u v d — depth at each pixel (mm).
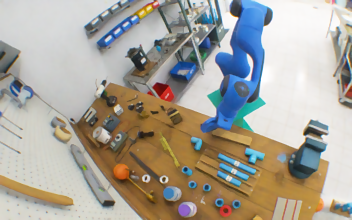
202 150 779
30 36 837
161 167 813
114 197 570
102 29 1372
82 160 607
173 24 1998
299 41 1997
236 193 588
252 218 483
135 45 1778
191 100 2206
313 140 437
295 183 492
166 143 886
